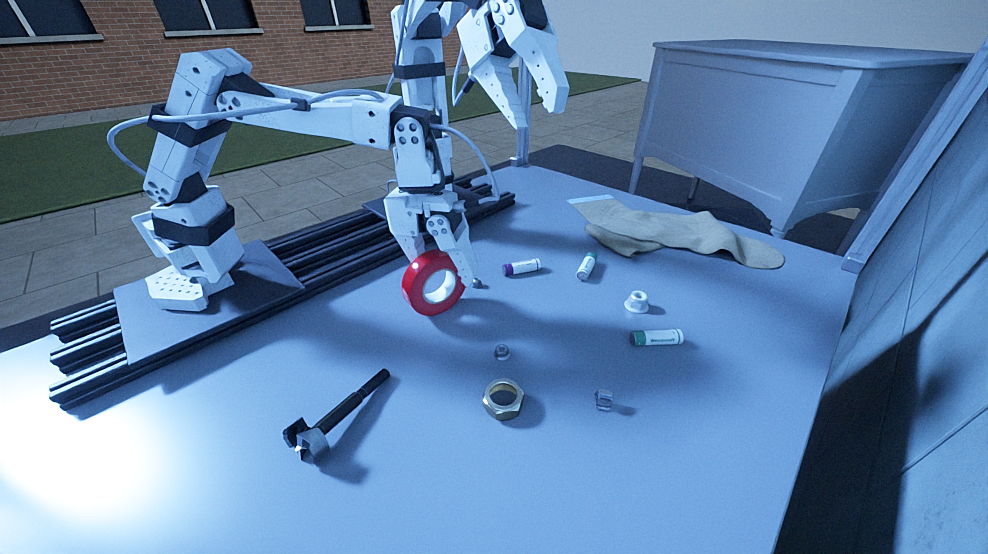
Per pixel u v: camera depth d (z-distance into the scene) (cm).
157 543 23.2
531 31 26.2
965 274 45.3
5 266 214.0
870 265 127.2
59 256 222.3
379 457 27.6
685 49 163.4
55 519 24.4
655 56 183.3
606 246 51.6
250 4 689.3
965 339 36.2
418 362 35.2
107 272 207.1
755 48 143.1
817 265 47.5
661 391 32.0
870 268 123.2
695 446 27.9
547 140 410.5
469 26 29.4
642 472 26.4
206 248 35.4
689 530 23.4
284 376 34.0
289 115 28.0
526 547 22.8
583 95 634.6
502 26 26.9
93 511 24.8
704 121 165.1
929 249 67.5
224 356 36.1
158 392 32.7
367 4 815.8
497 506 24.7
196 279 40.8
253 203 282.1
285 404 31.5
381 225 54.4
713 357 35.1
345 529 23.7
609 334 37.8
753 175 147.3
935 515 25.9
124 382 33.3
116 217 265.8
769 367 34.0
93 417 30.7
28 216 266.6
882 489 34.8
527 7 26.4
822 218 215.8
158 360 34.7
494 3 26.9
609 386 32.6
